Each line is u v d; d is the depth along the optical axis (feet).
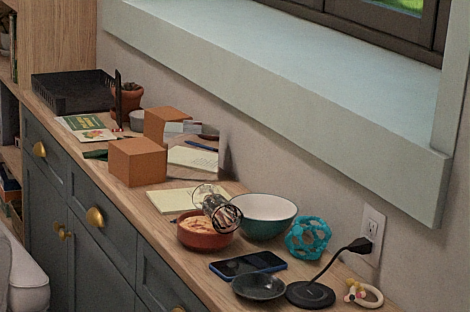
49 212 8.808
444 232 4.555
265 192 6.495
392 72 6.119
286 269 5.457
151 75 8.397
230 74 6.634
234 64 6.545
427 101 5.414
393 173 4.830
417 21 6.504
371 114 5.089
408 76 6.026
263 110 6.213
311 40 7.073
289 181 6.123
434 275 4.685
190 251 5.681
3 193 12.174
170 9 8.265
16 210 11.870
